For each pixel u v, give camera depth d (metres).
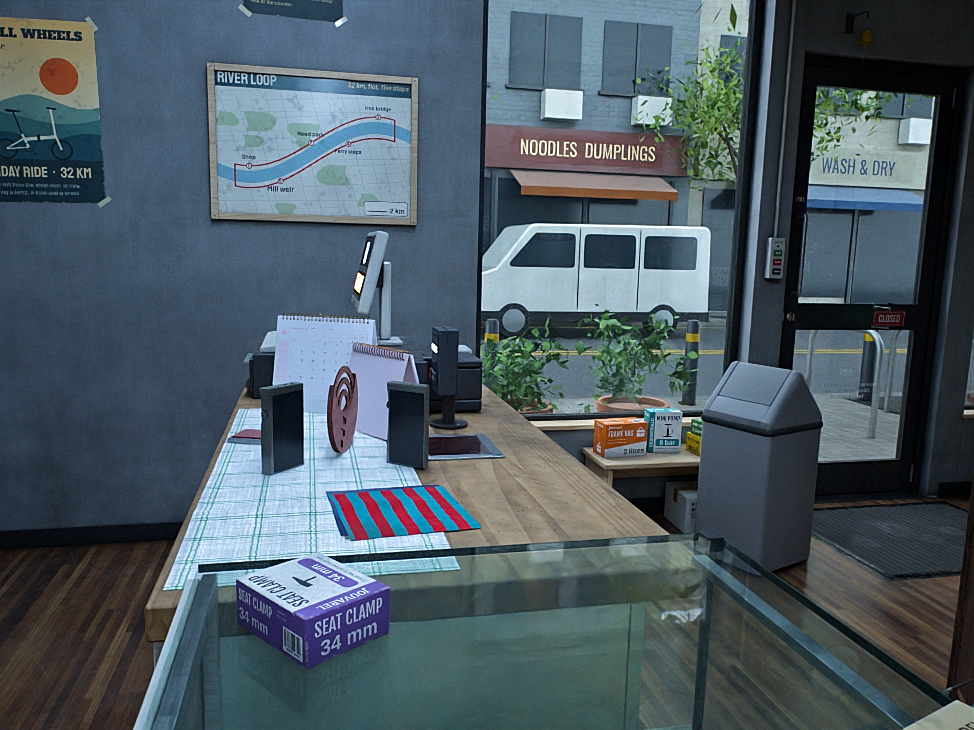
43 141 3.077
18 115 3.043
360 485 1.169
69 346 3.216
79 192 3.133
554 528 1.012
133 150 3.155
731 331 3.998
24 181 3.084
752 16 3.779
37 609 2.751
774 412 3.084
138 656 2.457
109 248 3.192
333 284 3.415
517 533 0.991
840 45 3.775
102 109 3.106
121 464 3.335
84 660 2.426
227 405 3.395
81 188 3.133
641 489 3.911
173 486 3.397
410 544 0.943
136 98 3.127
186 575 0.839
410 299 3.501
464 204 3.488
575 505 1.106
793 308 4.028
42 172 3.093
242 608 0.626
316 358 1.661
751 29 3.789
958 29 3.905
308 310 3.409
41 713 2.150
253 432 1.429
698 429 3.699
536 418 3.832
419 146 3.405
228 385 3.383
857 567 3.308
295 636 0.574
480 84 3.422
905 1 3.816
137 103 3.131
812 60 3.819
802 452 3.211
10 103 3.031
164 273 3.254
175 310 3.286
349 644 0.596
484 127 3.554
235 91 3.197
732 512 3.241
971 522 2.227
